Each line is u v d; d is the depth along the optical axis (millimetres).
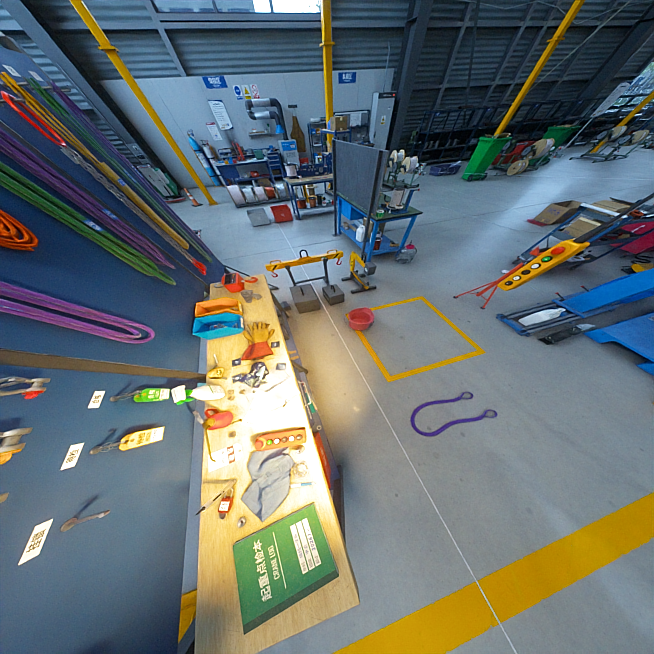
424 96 5690
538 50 5453
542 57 4044
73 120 770
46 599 293
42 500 326
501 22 4703
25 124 575
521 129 6830
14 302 395
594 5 4953
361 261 2004
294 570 479
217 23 3734
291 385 812
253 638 427
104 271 619
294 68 4561
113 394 495
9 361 359
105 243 634
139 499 454
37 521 313
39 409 366
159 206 1072
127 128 4624
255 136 5384
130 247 722
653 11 5181
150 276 814
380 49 4661
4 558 276
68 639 296
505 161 6156
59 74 3843
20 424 338
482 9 4516
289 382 822
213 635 432
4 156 488
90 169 687
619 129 5629
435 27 4582
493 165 5840
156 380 631
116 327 578
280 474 604
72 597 315
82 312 494
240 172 6071
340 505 792
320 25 4061
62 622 297
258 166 6055
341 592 462
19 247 423
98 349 506
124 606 363
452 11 4436
